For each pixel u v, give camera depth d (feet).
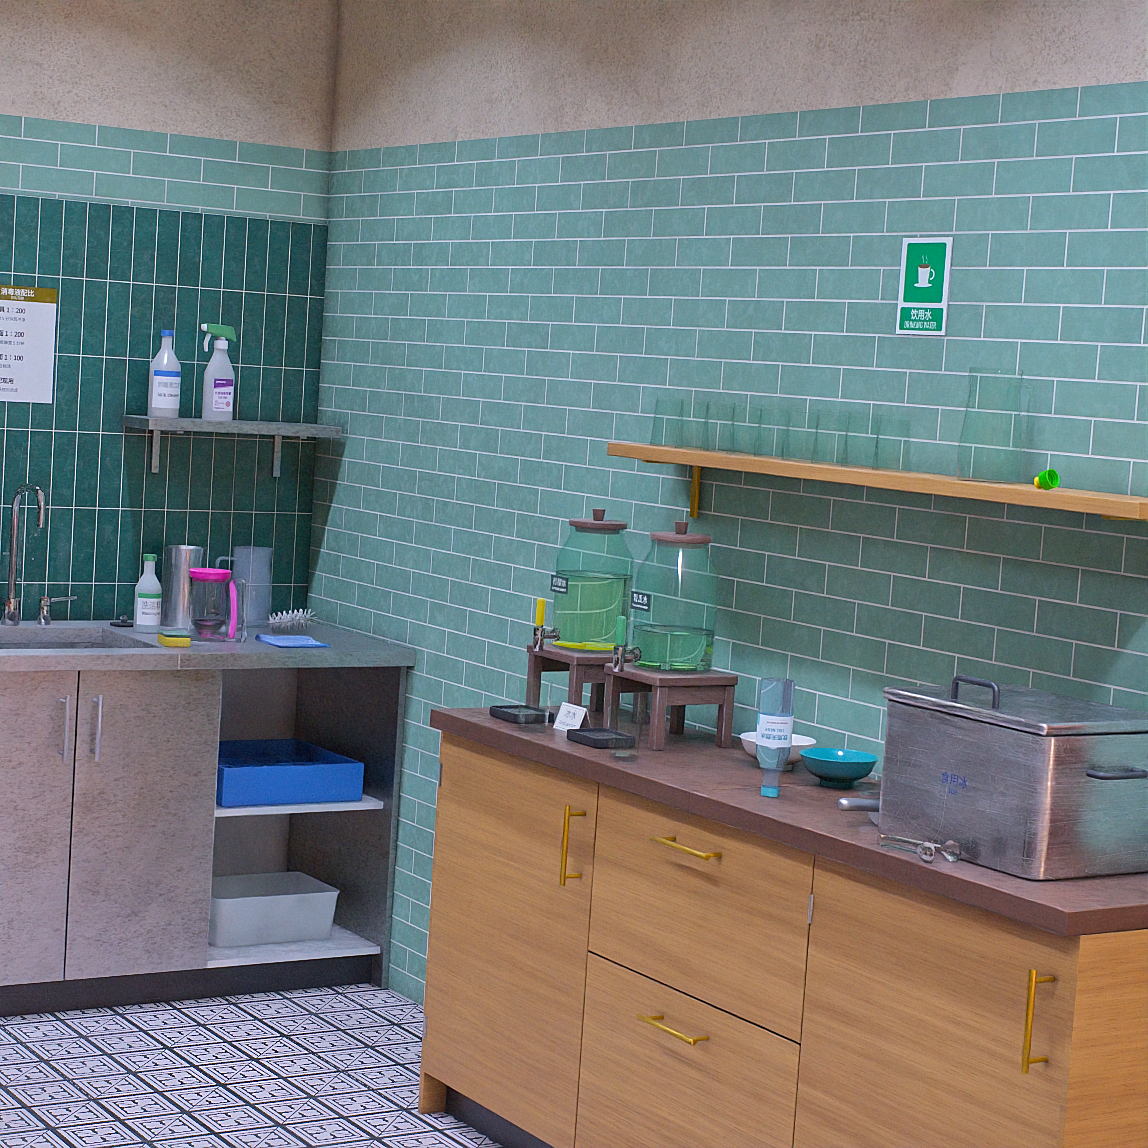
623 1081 15.177
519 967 16.245
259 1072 18.130
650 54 17.514
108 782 19.191
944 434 14.789
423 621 20.297
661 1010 14.831
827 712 15.728
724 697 16.143
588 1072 15.518
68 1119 16.758
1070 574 13.866
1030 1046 11.915
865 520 15.419
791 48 16.108
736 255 16.609
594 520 17.008
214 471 21.514
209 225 21.233
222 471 21.555
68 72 20.428
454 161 19.917
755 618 16.393
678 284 17.192
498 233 19.310
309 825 21.939
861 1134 13.206
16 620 20.306
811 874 13.596
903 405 15.115
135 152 20.823
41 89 20.319
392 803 20.608
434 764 20.118
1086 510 12.940
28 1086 17.432
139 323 20.984
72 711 18.964
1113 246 13.600
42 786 18.898
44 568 20.764
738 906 14.172
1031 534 14.139
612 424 17.895
